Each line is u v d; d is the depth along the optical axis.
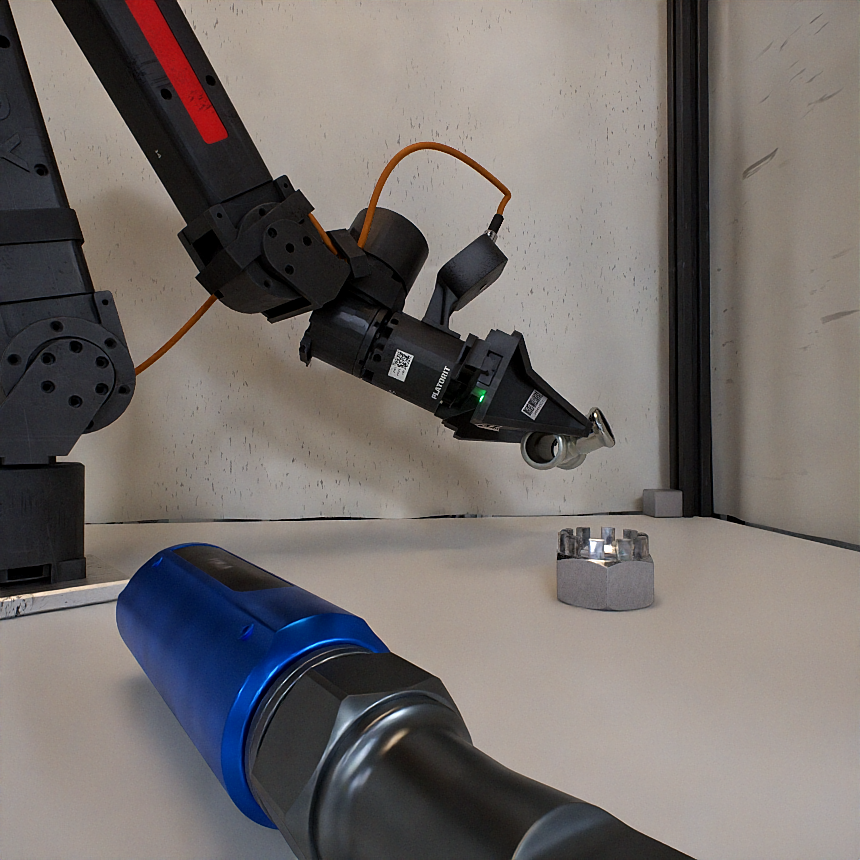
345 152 0.628
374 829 0.091
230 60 0.614
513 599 0.311
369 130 0.623
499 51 0.647
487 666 0.221
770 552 0.433
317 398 0.624
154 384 0.610
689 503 0.615
